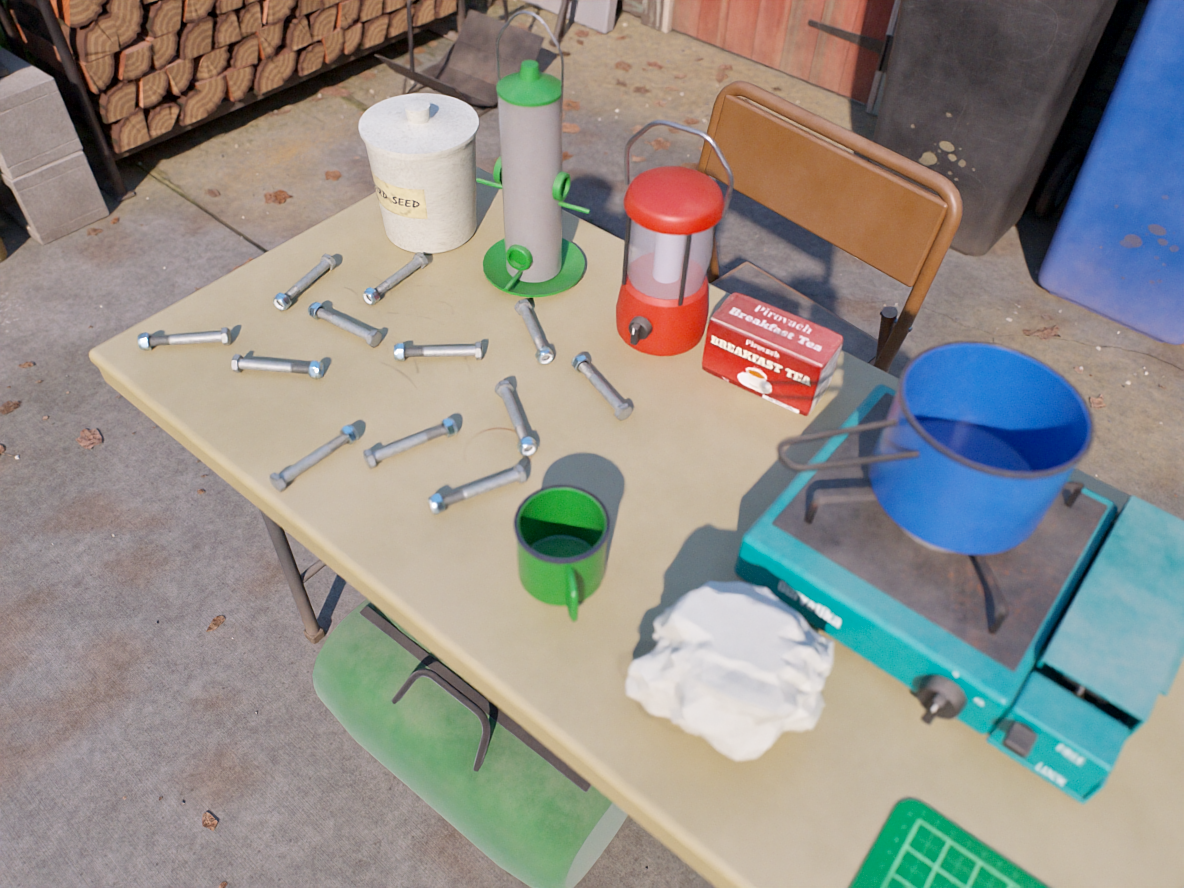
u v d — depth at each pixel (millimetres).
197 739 1515
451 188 1156
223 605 1685
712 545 918
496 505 945
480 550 907
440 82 2699
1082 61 2041
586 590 855
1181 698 819
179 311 1134
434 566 893
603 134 2829
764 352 1012
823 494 866
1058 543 834
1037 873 716
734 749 725
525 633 846
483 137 2799
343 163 2684
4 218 2463
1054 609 790
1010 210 2345
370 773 1484
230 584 1715
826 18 2890
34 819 1423
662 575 892
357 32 2844
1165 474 1955
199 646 1628
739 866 714
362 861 1394
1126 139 1987
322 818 1435
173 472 1892
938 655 758
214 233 2441
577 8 3299
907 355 2187
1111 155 2028
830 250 2458
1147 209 2046
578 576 830
